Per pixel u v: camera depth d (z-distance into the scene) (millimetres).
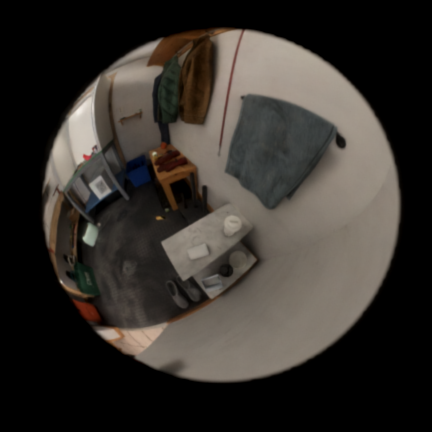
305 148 148
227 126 372
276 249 499
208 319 272
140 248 701
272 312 146
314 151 137
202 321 267
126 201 970
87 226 422
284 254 457
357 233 79
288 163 203
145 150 1237
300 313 78
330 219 203
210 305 447
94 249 452
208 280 436
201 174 829
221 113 347
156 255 706
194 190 775
